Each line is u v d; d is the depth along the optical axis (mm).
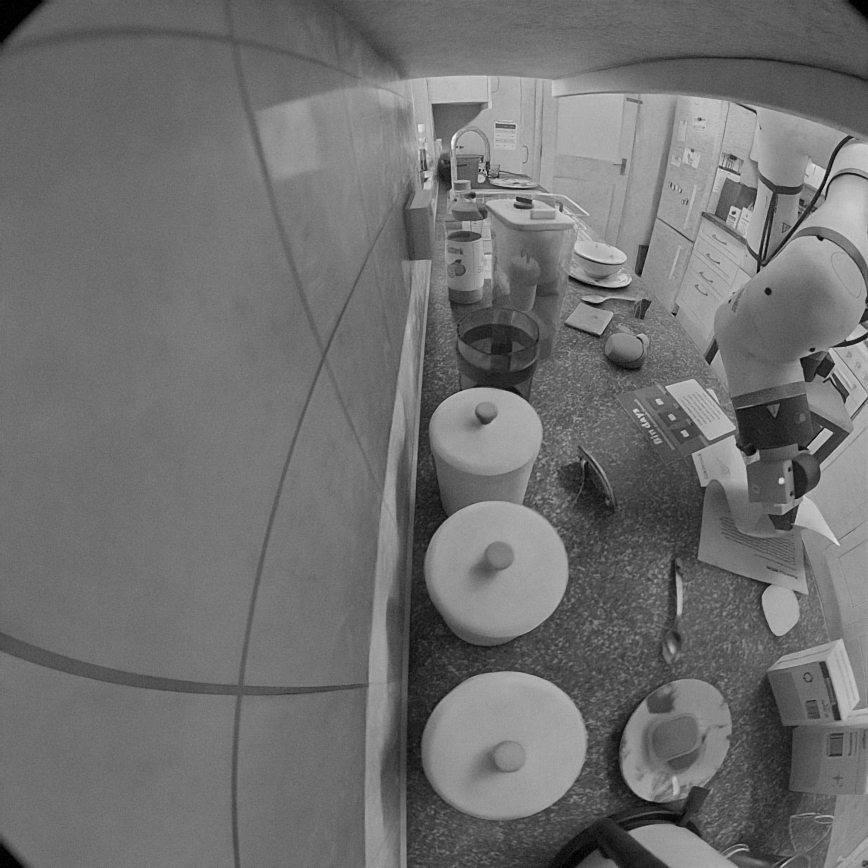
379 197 275
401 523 363
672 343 618
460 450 304
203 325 75
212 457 81
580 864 140
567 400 529
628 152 1864
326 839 85
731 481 388
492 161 1790
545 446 477
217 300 80
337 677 148
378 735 197
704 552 355
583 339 628
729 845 111
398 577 328
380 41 179
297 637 117
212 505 79
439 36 181
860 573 677
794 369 250
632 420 496
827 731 127
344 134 165
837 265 135
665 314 689
